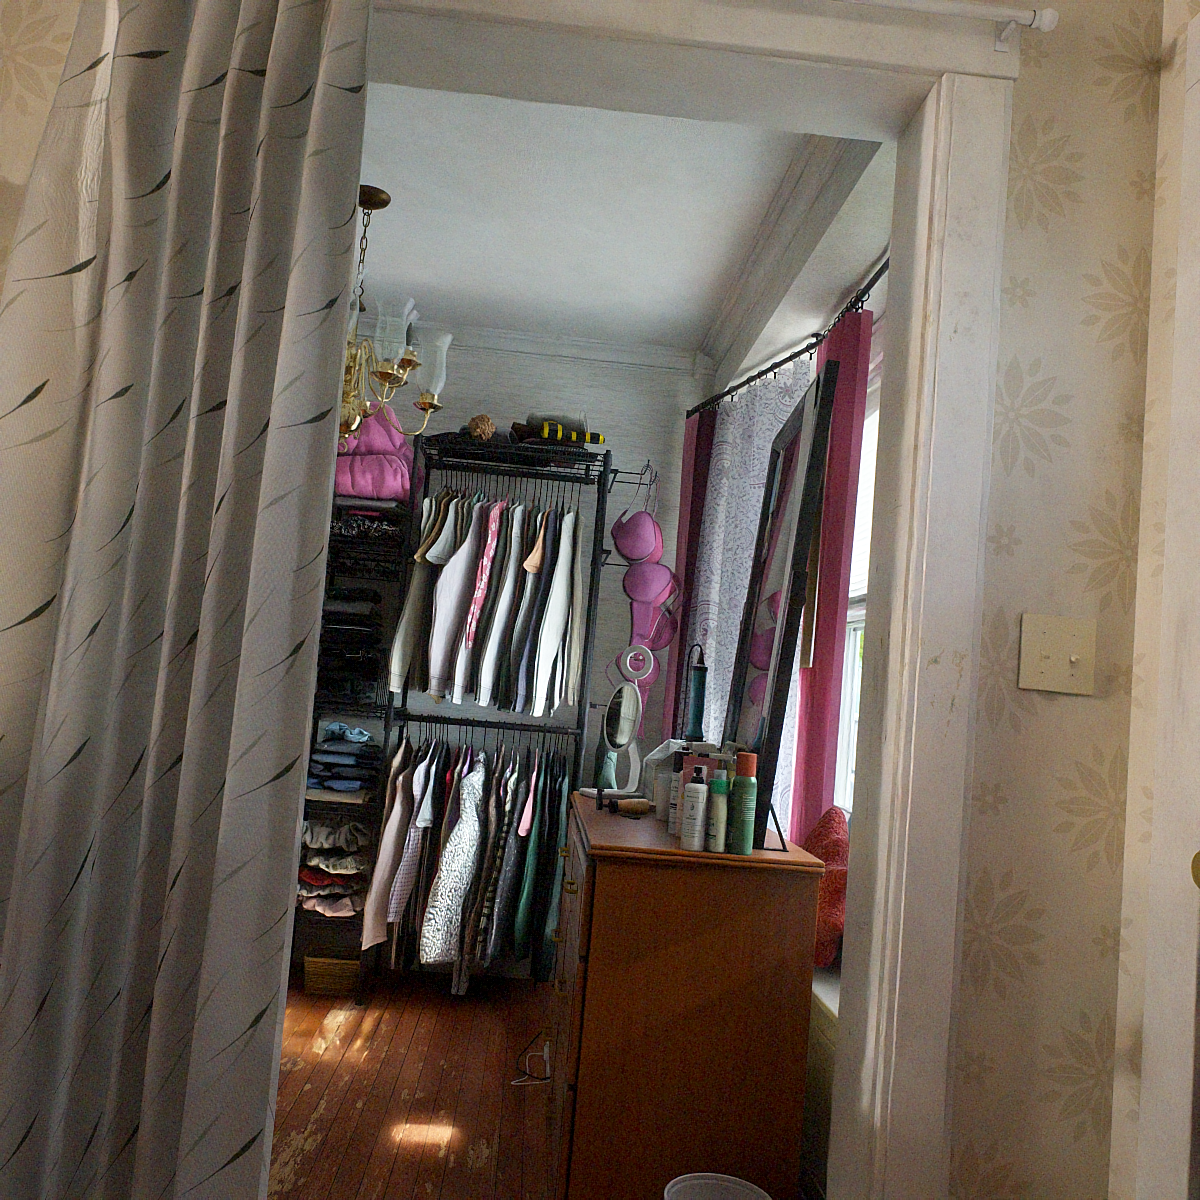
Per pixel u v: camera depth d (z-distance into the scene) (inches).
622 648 155.56
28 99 60.46
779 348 127.68
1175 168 62.09
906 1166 57.81
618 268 129.17
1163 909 55.47
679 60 64.03
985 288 61.99
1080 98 64.24
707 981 75.96
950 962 58.81
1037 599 61.65
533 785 134.90
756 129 95.17
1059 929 60.23
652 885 76.26
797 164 99.62
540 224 118.78
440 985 143.54
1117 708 61.42
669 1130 75.00
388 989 139.64
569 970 83.67
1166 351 61.25
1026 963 59.96
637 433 158.19
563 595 136.19
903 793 59.59
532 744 153.71
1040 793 60.77
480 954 130.30
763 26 62.49
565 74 66.55
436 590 132.31
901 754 59.84
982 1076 59.33
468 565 135.10
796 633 81.56
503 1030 127.33
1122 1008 59.53
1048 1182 59.09
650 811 99.83
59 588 57.56
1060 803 60.79
